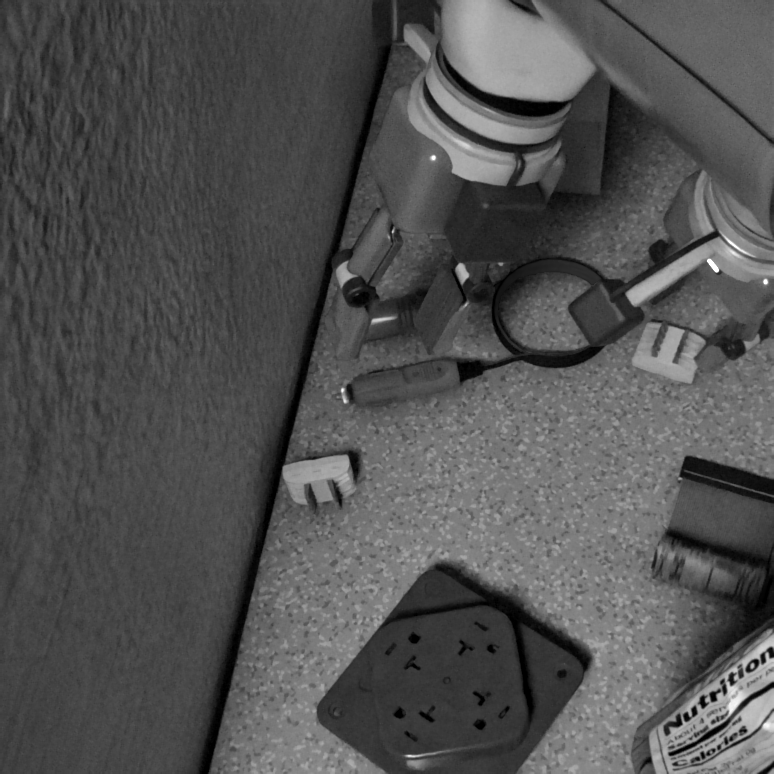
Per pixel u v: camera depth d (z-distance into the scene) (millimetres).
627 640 673
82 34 449
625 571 695
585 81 493
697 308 783
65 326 464
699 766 503
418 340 796
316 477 720
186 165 570
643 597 685
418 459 750
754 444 727
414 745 609
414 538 723
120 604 539
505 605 694
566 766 640
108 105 480
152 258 542
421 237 841
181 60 549
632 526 709
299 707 676
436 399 771
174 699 616
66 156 449
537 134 498
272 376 739
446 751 606
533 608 691
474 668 627
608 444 740
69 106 447
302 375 805
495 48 470
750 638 487
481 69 475
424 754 606
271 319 727
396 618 668
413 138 511
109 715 534
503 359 766
